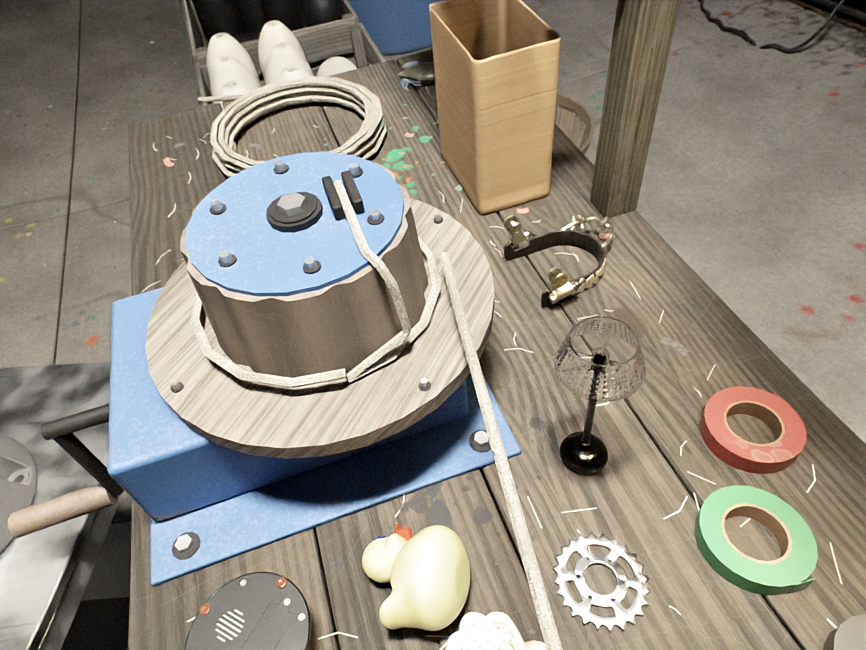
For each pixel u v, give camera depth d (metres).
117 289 1.989
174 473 0.508
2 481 0.735
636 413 0.585
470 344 0.464
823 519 0.505
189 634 0.457
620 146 0.692
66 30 3.365
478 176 0.754
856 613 0.463
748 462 0.526
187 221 0.852
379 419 0.464
